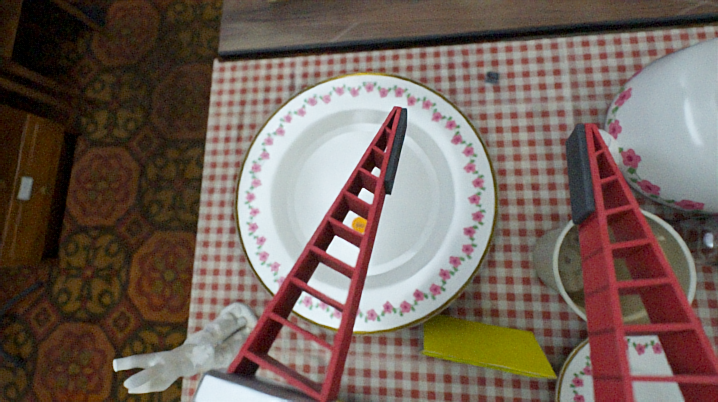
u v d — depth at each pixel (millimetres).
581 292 300
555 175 329
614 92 335
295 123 342
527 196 329
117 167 1271
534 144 337
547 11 360
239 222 329
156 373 223
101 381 1129
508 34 369
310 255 91
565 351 301
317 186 340
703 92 222
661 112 235
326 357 331
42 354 1179
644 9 345
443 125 316
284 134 341
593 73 341
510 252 323
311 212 336
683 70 233
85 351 1157
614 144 270
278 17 411
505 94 351
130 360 219
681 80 231
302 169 346
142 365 227
